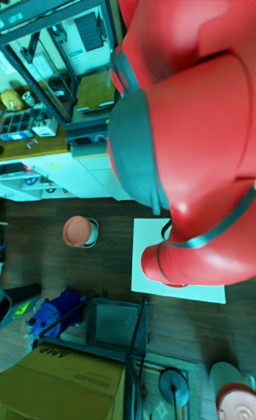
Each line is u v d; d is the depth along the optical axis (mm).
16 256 1815
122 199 1511
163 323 1258
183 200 125
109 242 1552
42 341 723
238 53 90
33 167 1002
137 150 104
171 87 97
